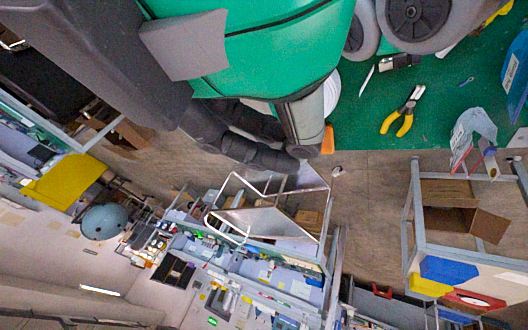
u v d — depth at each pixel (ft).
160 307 22.359
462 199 4.060
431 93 1.390
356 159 5.506
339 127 1.900
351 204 7.419
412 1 0.445
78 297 15.303
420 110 1.507
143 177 14.926
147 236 18.418
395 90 1.459
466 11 0.390
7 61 3.616
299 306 7.036
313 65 0.165
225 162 8.395
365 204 7.085
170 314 21.353
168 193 15.996
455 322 9.183
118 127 7.135
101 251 23.012
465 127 1.341
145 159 11.664
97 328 15.140
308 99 0.243
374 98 1.561
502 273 3.126
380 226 7.926
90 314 15.778
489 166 1.253
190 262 10.462
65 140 5.432
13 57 3.694
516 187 4.413
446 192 4.678
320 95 0.254
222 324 18.659
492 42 1.087
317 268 6.518
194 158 9.175
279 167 0.417
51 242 19.438
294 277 8.493
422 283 4.220
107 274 23.617
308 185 6.021
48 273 19.341
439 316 9.374
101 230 15.650
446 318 8.613
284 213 4.157
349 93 1.602
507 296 3.689
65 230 20.280
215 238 9.353
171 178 12.701
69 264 20.646
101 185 22.739
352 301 15.772
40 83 3.932
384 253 9.876
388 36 0.562
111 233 16.224
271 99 0.187
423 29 0.470
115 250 24.091
